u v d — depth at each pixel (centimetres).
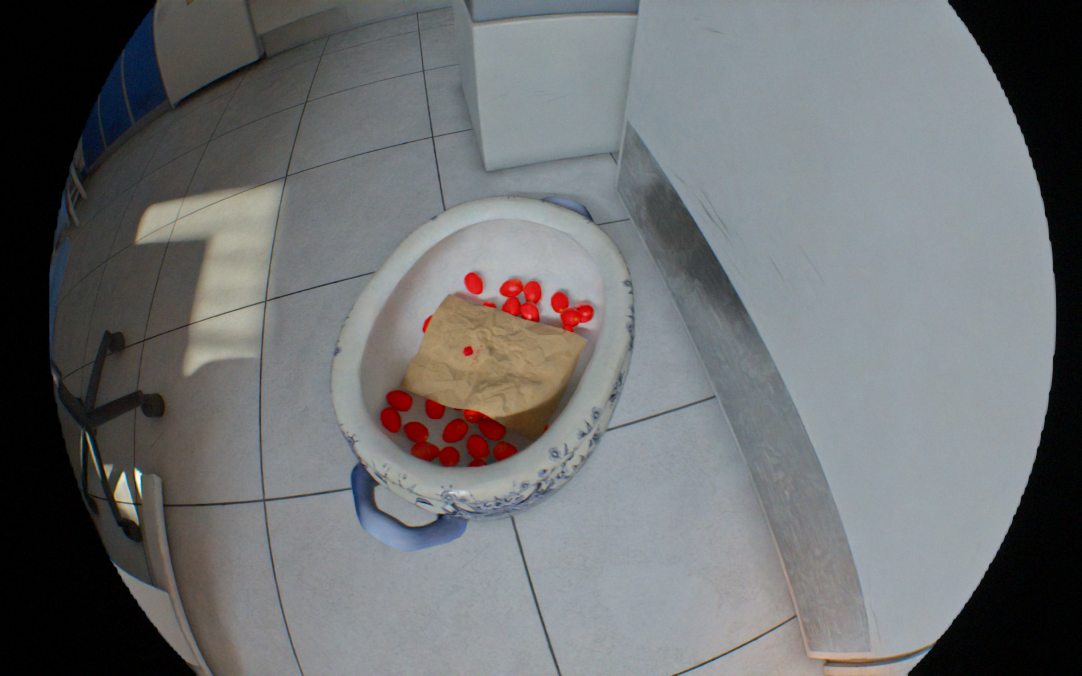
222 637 43.4
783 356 51.2
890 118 26.6
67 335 71.7
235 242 89.5
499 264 80.8
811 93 35.1
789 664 46.5
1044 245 11.4
